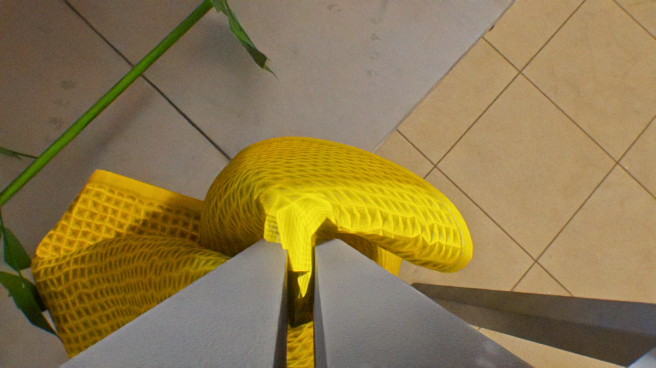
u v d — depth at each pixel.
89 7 0.336
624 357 0.436
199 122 0.331
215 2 0.275
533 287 1.246
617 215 1.285
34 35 0.331
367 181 0.156
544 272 1.252
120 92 0.306
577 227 1.273
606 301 0.487
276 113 0.335
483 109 1.297
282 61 0.340
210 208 0.188
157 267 0.203
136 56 0.334
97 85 0.329
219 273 0.084
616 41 1.349
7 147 0.320
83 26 0.334
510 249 1.254
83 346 0.277
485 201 1.266
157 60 0.334
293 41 0.343
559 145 1.299
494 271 1.244
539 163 1.289
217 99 0.334
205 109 0.332
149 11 0.338
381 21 0.349
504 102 1.304
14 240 0.298
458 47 0.350
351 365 0.052
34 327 0.307
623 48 1.348
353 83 0.342
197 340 0.057
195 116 0.331
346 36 0.346
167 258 0.199
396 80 0.344
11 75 0.326
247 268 0.088
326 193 0.124
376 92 0.342
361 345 0.057
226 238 0.191
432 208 0.174
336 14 0.347
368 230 0.131
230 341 0.057
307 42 0.343
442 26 0.351
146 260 0.216
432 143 1.276
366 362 0.053
